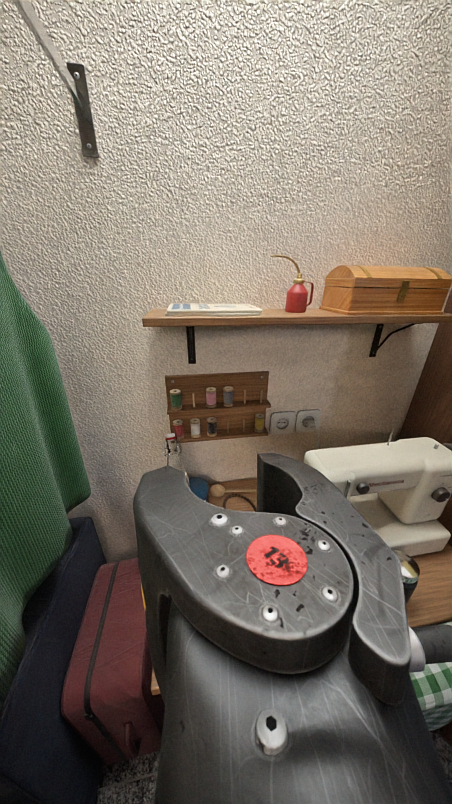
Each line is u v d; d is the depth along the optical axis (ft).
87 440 2.379
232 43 1.463
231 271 1.975
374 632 0.183
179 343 2.143
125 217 1.719
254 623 0.190
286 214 1.875
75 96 1.346
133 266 1.848
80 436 2.349
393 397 2.799
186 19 1.396
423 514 2.022
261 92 1.572
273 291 2.094
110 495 2.701
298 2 1.440
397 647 0.173
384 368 2.613
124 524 2.913
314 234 1.965
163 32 1.401
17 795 1.462
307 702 0.175
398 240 2.093
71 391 2.158
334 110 1.669
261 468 0.518
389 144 1.801
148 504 0.339
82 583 2.322
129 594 2.407
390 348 2.523
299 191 1.828
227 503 2.559
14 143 1.483
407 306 1.859
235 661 0.198
